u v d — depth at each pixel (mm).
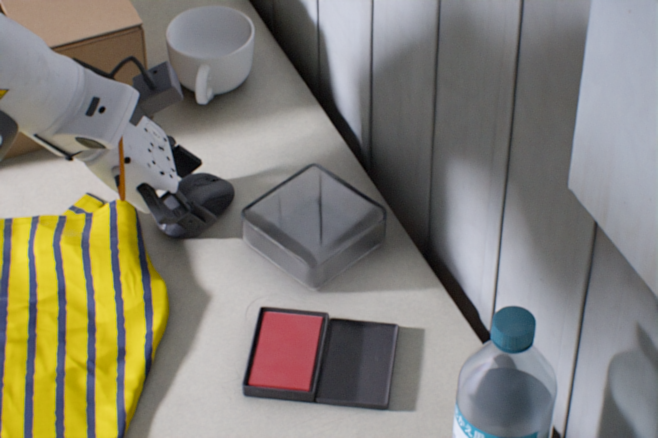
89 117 1570
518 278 1544
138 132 1665
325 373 1592
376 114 1790
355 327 1637
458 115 1569
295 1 1946
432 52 1575
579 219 1373
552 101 1366
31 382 1586
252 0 2115
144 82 1627
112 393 1573
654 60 1002
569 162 1369
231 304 1666
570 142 1356
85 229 1730
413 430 1544
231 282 1689
